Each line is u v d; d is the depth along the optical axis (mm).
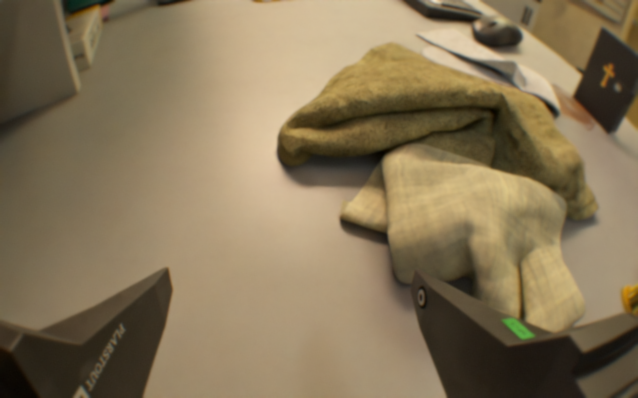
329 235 214
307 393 150
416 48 401
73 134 259
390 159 226
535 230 199
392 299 188
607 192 262
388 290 191
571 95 386
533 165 214
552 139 271
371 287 192
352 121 247
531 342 62
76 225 198
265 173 243
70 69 280
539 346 59
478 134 240
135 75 325
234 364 156
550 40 2247
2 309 143
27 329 52
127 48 371
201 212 217
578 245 218
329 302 185
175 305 174
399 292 191
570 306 167
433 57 375
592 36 1994
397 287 193
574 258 210
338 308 183
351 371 159
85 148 248
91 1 471
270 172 244
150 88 308
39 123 269
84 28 333
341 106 241
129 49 369
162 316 106
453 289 105
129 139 258
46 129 263
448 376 94
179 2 485
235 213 219
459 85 221
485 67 381
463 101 221
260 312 177
